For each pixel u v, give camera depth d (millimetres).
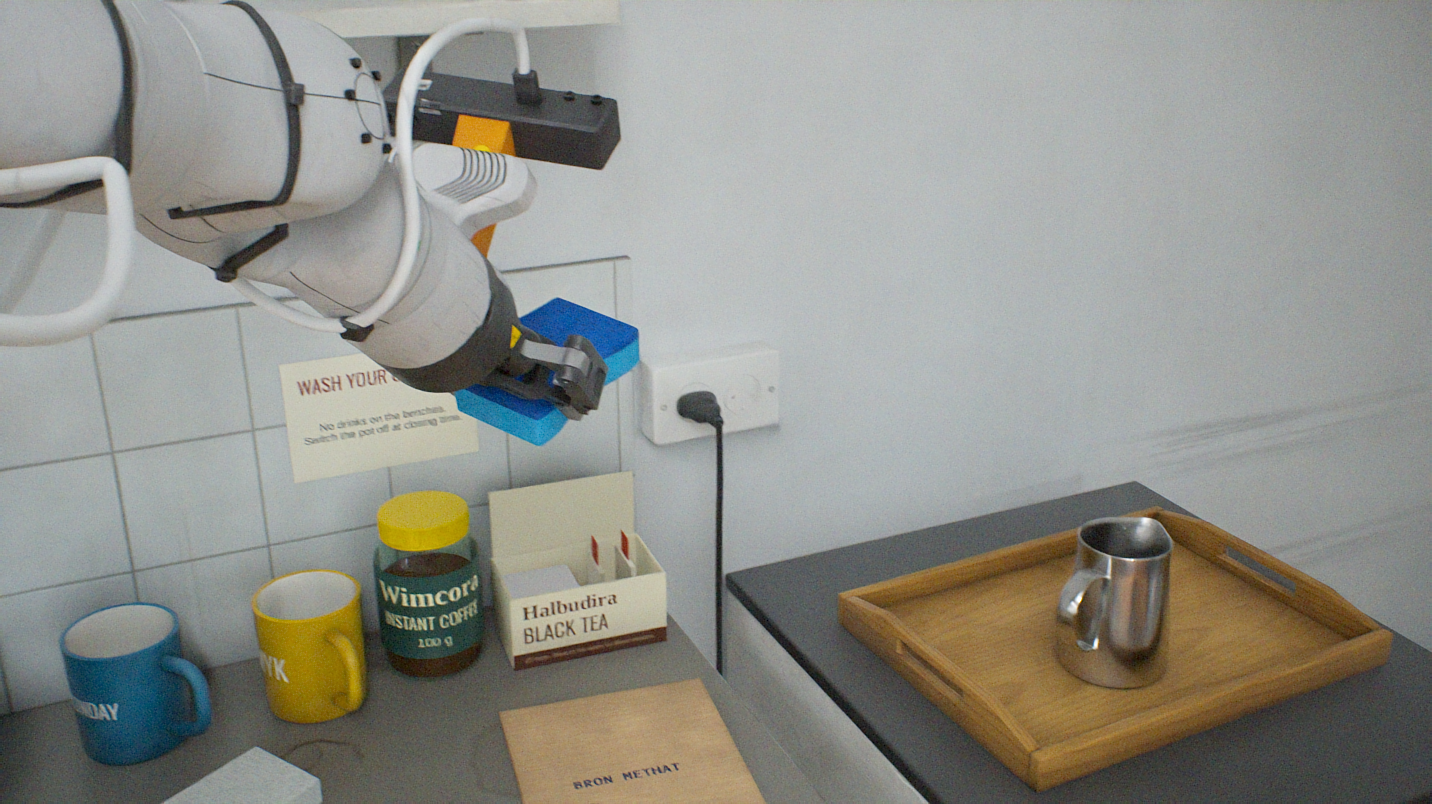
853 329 1310
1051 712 1065
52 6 365
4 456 1018
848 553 1314
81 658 988
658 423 1215
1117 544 1131
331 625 1045
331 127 493
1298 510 1674
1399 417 1693
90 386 1026
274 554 1131
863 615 1158
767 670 1230
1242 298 1512
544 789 994
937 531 1356
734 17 1151
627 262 1174
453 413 1154
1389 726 1067
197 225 515
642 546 1203
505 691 1114
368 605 1183
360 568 1168
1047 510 1398
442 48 1060
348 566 1162
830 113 1220
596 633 1156
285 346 1076
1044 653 1140
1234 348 1533
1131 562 1059
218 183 453
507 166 672
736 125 1186
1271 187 1473
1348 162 1507
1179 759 1027
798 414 1317
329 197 501
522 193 673
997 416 1423
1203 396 1539
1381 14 1453
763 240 1236
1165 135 1388
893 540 1338
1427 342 1666
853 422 1348
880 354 1333
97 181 387
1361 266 1573
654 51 1132
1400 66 1490
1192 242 1453
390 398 1126
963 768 1016
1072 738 1002
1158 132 1383
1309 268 1539
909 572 1281
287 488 1116
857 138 1240
